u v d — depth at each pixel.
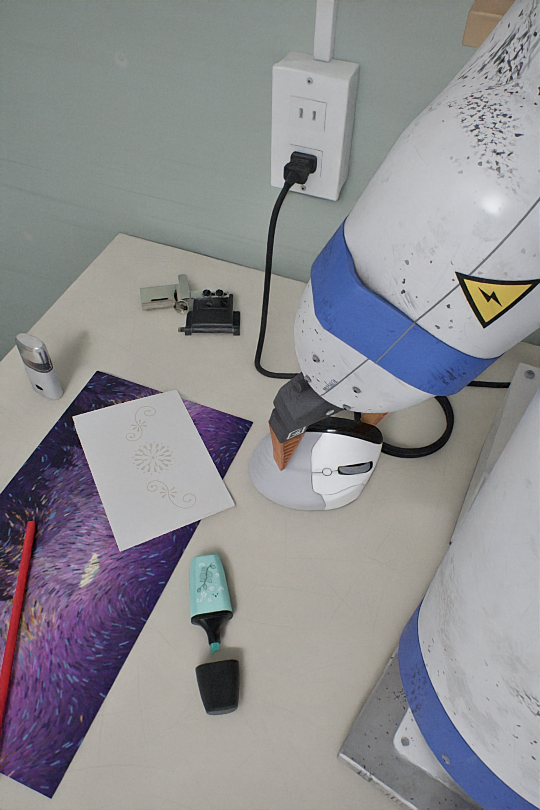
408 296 0.220
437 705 0.201
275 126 0.619
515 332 0.220
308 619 0.513
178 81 0.670
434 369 0.238
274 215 0.588
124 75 0.689
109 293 0.757
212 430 0.629
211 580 0.515
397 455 0.610
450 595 0.175
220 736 0.459
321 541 0.557
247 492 0.587
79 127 0.762
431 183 0.197
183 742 0.456
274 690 0.479
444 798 0.422
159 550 0.547
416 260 0.208
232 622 0.511
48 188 0.853
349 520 0.570
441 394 0.250
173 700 0.474
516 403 0.509
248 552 0.549
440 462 0.611
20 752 0.449
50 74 0.724
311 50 0.597
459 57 0.554
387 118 0.615
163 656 0.494
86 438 0.605
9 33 0.706
